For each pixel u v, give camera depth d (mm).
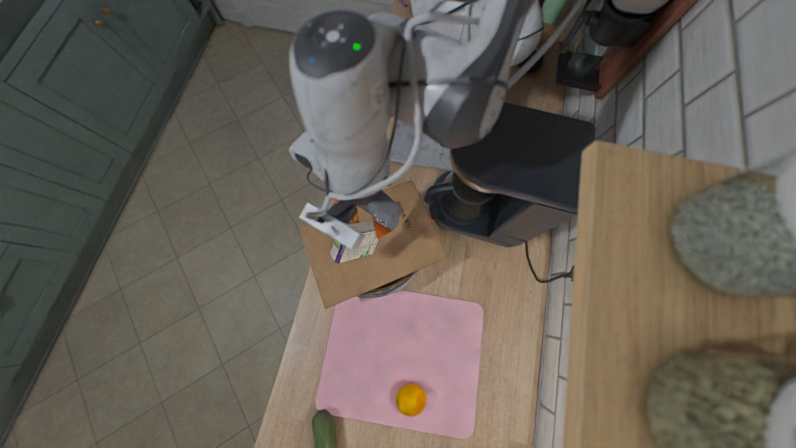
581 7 938
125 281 1642
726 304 229
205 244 1698
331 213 399
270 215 1745
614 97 643
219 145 1871
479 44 265
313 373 698
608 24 554
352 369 697
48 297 1438
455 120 278
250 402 1479
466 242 783
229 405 1476
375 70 238
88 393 1491
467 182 510
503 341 716
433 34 287
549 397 639
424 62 276
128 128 1643
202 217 1742
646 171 260
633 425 207
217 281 1641
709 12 440
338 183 341
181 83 1969
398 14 996
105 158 1561
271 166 1831
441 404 677
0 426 1413
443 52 275
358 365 700
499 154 487
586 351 220
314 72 227
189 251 1687
